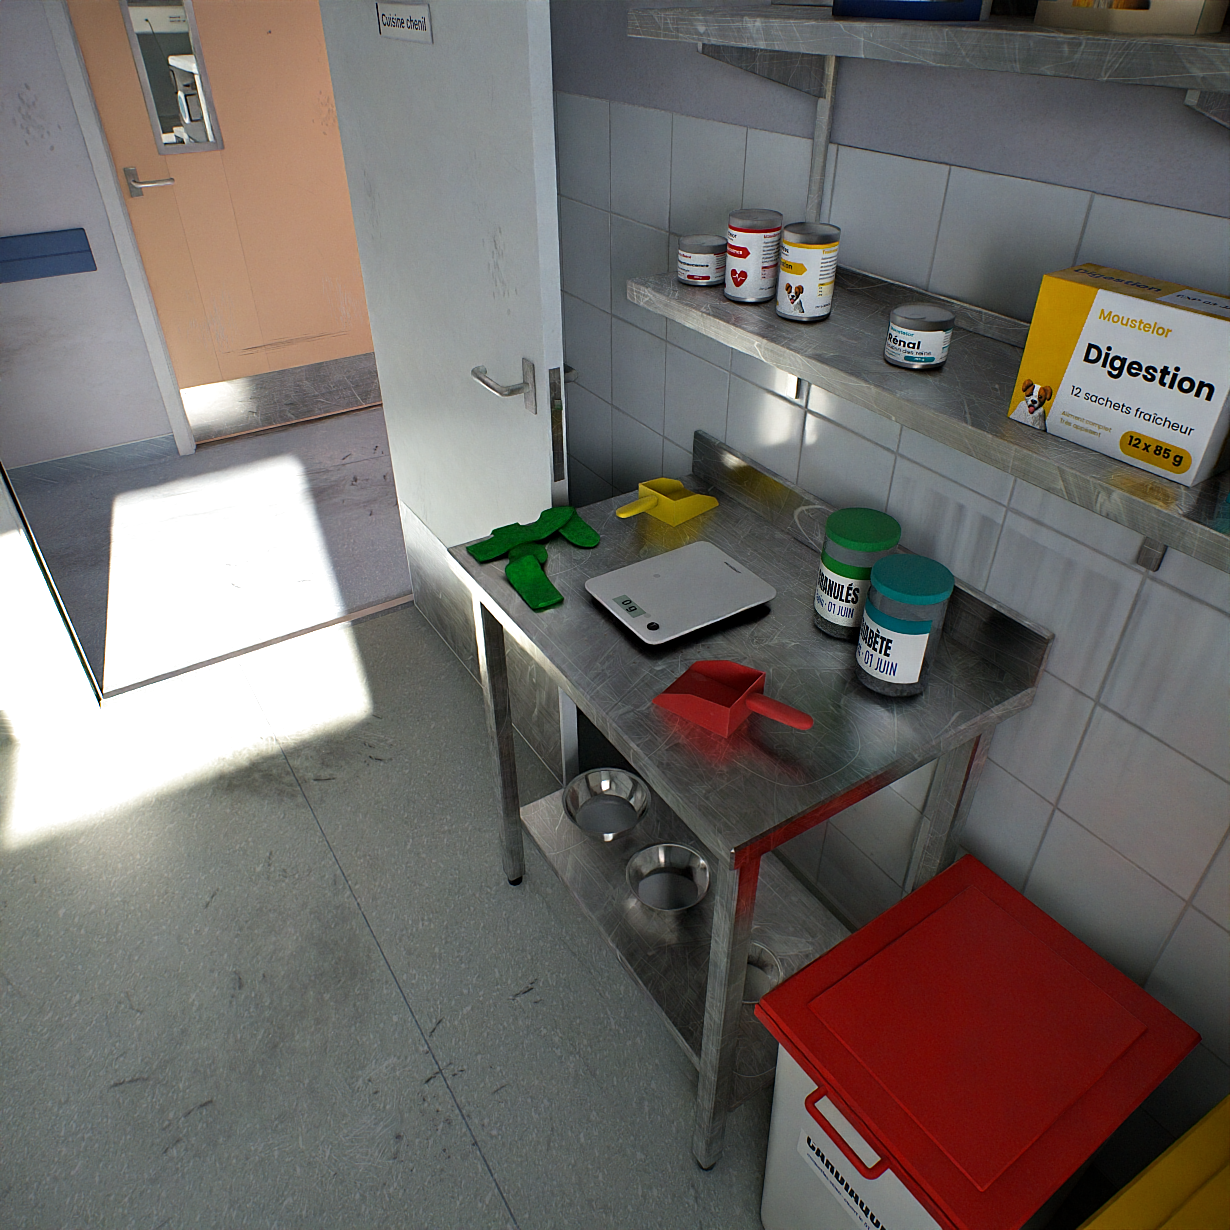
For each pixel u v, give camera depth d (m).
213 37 3.329
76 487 3.687
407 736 2.494
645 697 1.271
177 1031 1.805
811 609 1.444
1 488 2.182
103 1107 1.685
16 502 2.254
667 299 1.311
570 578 1.518
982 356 1.110
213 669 2.733
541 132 1.468
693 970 1.688
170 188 3.483
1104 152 0.998
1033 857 1.402
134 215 3.463
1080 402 0.889
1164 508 0.800
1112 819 1.256
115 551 3.284
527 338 1.704
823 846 1.884
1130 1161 1.431
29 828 2.230
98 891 2.078
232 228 3.662
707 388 1.724
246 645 2.829
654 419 1.912
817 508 1.545
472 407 2.037
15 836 2.210
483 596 1.508
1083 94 0.997
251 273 3.780
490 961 1.931
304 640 2.849
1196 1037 1.147
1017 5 1.004
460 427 2.138
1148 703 1.154
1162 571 1.084
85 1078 1.729
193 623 2.924
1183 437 0.820
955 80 1.118
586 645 1.369
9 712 2.450
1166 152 0.946
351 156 2.181
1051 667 1.262
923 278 1.238
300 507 3.548
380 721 2.544
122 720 2.549
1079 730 1.256
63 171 3.236
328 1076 1.731
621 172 1.738
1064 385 0.896
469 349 1.949
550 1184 1.578
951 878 1.347
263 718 2.554
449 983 1.889
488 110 1.558
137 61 3.242
